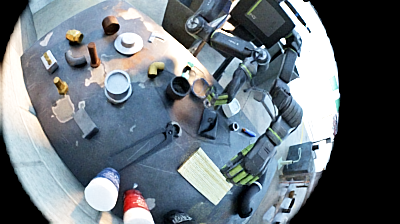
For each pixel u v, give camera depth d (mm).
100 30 519
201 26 466
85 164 346
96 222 203
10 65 223
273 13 382
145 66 525
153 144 440
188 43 1576
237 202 443
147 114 467
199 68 605
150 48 561
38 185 130
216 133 512
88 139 364
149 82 508
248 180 248
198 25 470
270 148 242
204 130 492
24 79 337
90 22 517
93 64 449
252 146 272
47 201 120
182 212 355
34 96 338
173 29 1573
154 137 449
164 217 348
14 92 218
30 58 362
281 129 230
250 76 363
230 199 441
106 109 429
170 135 448
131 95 471
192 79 572
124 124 432
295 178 1466
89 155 361
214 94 385
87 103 413
